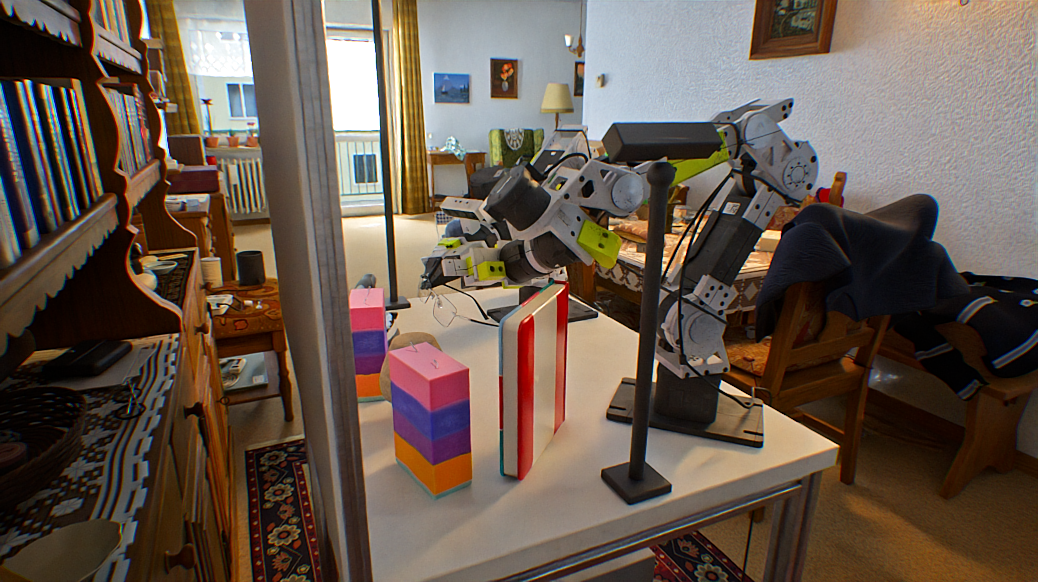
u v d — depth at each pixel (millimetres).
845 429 1997
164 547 717
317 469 676
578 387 927
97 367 994
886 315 1829
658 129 550
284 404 2395
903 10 2279
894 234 1566
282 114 484
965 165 2155
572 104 7476
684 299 754
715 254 759
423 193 7063
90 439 820
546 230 667
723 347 788
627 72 3859
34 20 763
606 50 4035
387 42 6762
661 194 572
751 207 743
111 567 594
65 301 1123
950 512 1892
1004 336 1739
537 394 694
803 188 757
